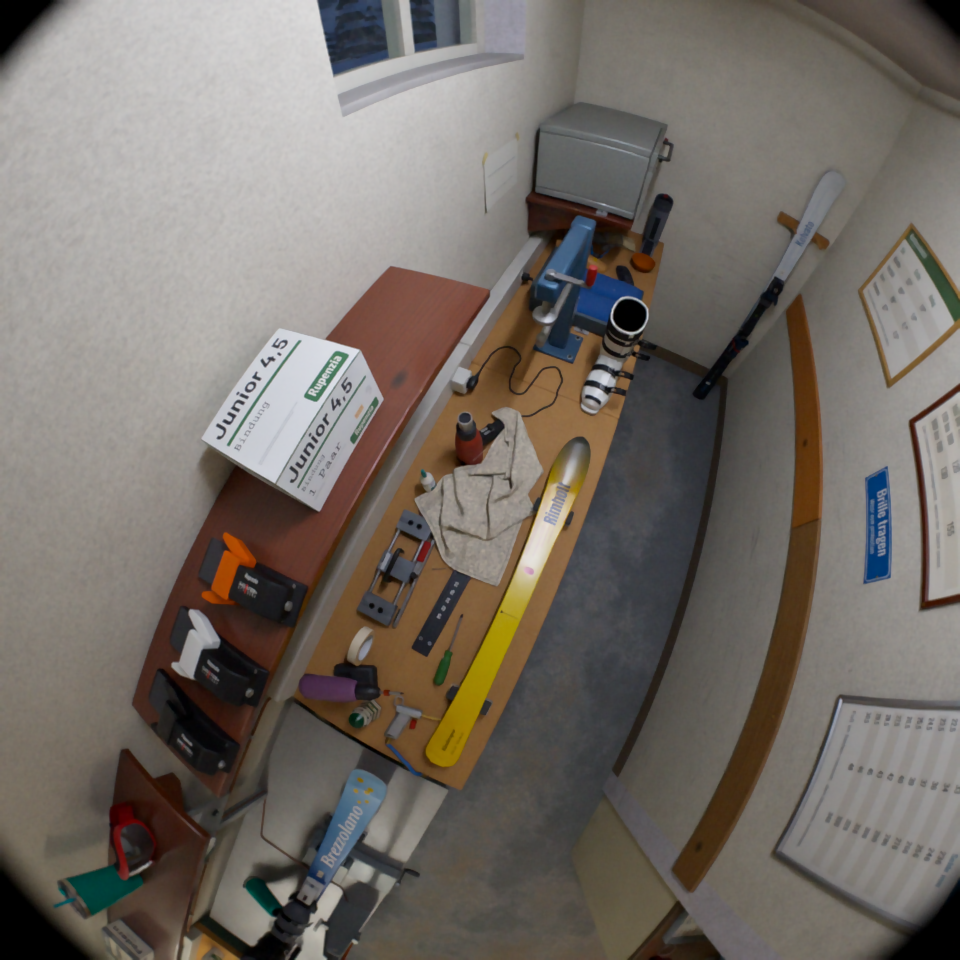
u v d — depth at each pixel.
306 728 0.870
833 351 1.020
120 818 0.193
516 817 1.308
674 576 1.797
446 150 0.634
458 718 0.785
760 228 1.238
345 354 0.430
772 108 0.715
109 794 0.236
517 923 0.969
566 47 0.777
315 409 0.399
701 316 1.897
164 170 0.200
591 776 1.391
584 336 1.317
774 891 0.262
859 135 0.544
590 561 1.846
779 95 0.645
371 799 0.712
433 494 1.074
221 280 0.353
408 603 0.956
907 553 0.487
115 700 0.304
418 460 1.123
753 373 1.787
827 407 1.012
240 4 0.113
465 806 1.338
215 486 0.479
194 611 0.376
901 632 0.419
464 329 0.606
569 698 1.571
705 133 0.992
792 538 1.004
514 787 1.383
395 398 0.543
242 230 0.343
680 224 1.469
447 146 0.628
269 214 0.367
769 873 0.320
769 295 1.384
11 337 0.121
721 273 1.582
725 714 0.923
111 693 0.298
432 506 1.038
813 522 0.915
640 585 1.786
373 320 0.611
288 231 0.413
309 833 0.707
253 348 0.459
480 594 0.966
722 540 1.559
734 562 1.368
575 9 0.639
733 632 1.142
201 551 0.447
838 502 0.831
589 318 1.261
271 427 0.391
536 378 1.233
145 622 0.376
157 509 0.375
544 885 1.102
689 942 0.341
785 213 1.086
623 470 2.044
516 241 1.324
